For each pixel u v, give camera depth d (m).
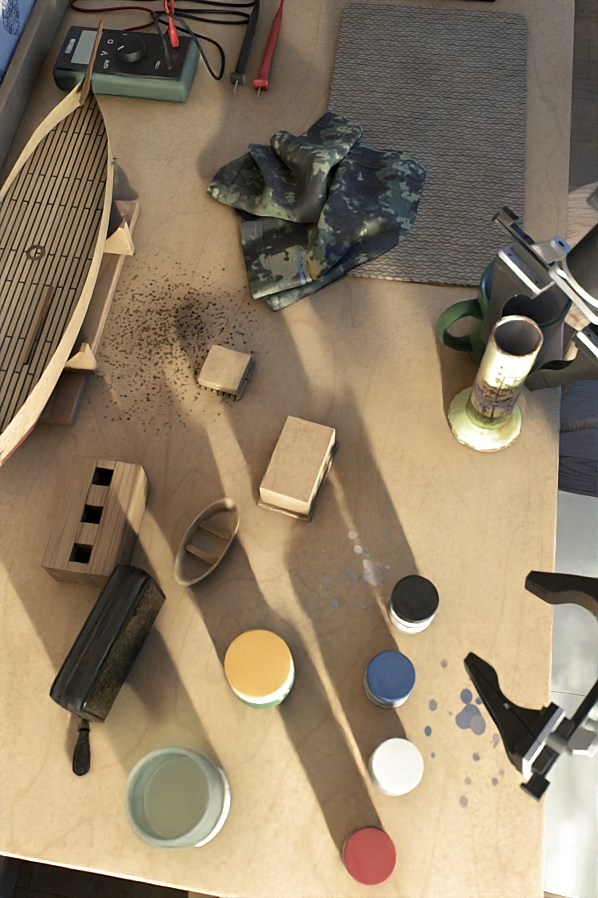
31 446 0.776
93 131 0.829
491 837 0.628
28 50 0.945
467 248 0.853
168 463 0.765
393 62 0.968
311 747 0.659
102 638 0.623
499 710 0.568
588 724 0.570
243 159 0.903
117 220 0.871
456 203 0.878
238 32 1.002
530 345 0.670
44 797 0.648
